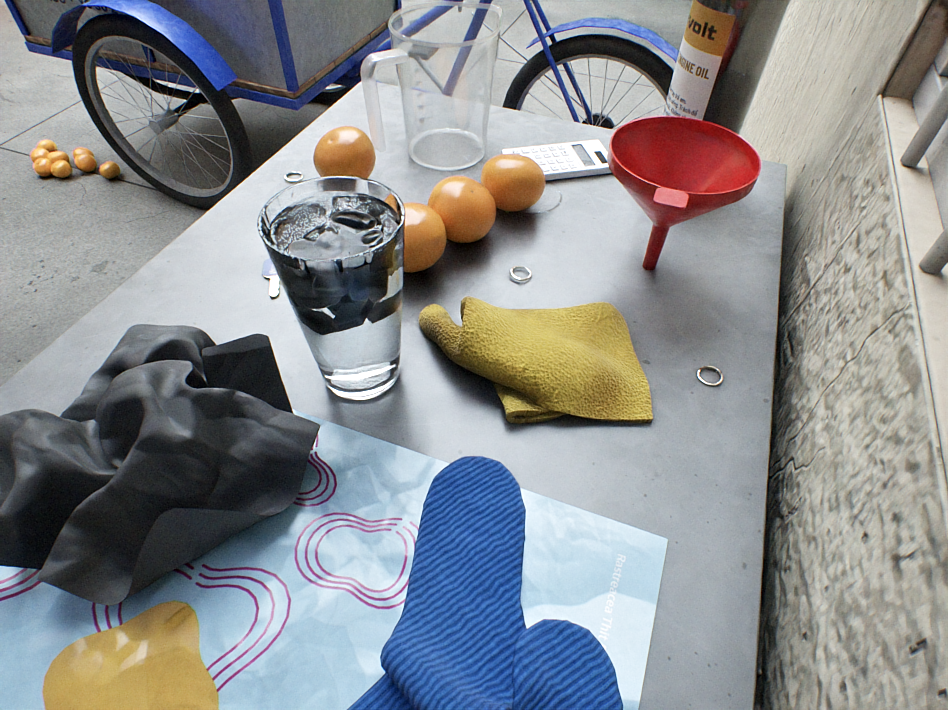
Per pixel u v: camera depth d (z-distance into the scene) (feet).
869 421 1.075
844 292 1.404
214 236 1.909
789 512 1.333
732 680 1.089
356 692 1.058
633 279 1.822
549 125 2.448
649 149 1.729
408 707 1.031
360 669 1.083
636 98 8.758
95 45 5.553
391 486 1.331
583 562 1.226
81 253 6.117
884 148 1.426
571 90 8.878
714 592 1.194
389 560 1.219
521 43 9.995
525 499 1.318
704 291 1.794
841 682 0.907
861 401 1.133
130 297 1.714
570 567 1.219
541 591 1.185
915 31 1.489
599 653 1.099
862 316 1.252
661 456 1.403
